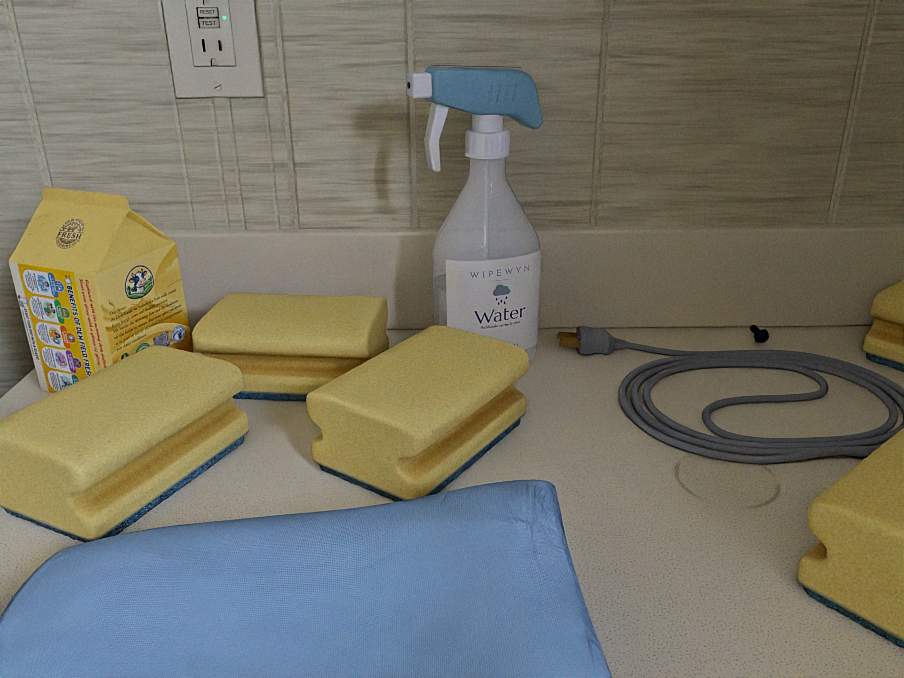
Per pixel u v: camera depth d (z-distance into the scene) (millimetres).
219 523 368
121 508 418
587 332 628
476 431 480
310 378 551
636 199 646
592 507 442
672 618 363
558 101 614
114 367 486
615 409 547
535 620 279
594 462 485
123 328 539
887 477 369
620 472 474
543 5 585
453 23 590
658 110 617
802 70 605
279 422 534
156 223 652
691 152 631
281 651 302
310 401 457
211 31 588
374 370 478
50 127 620
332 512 374
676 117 619
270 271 656
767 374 596
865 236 646
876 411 542
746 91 611
